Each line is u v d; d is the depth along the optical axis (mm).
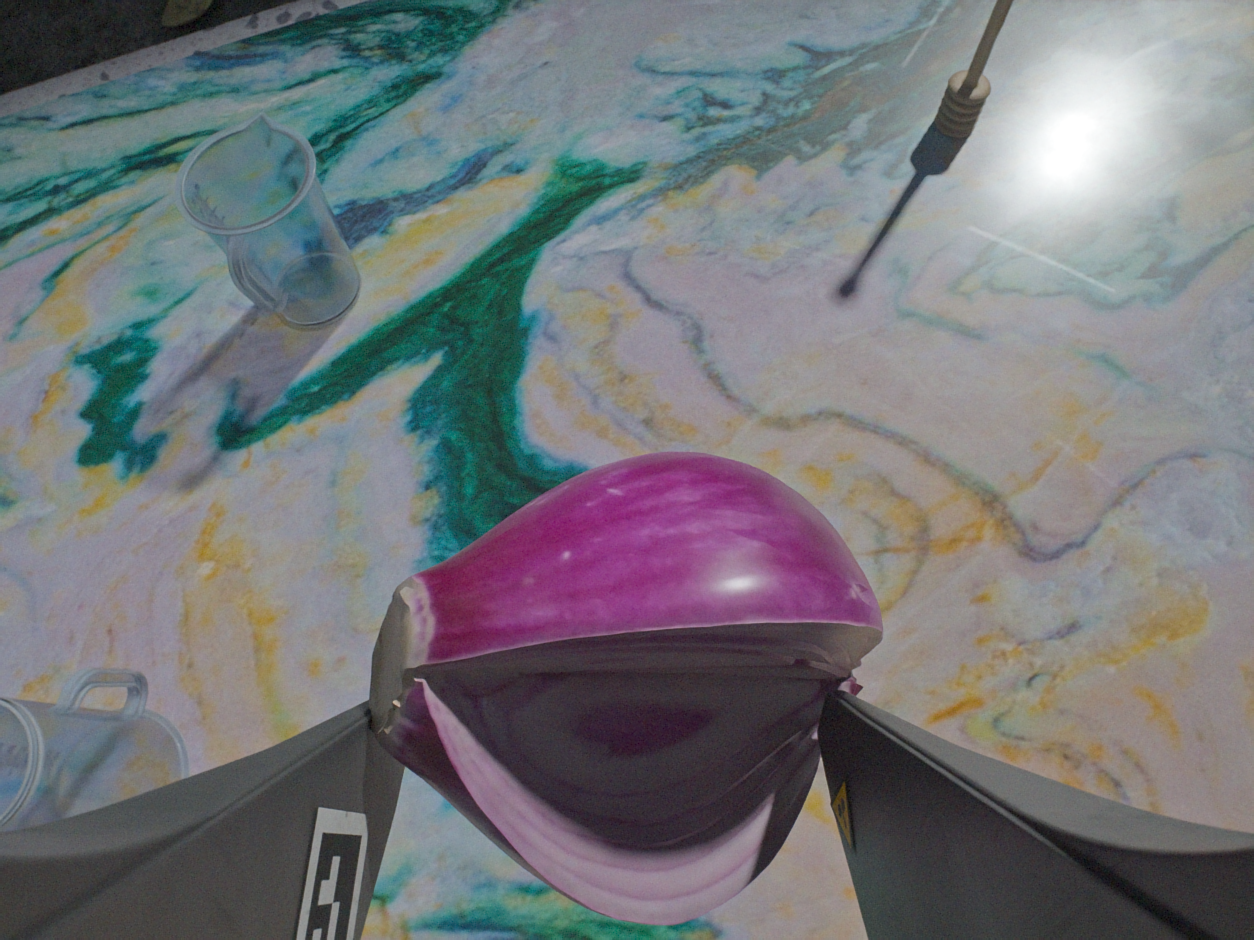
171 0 1802
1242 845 60
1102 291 382
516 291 396
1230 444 351
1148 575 331
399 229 413
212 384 384
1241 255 387
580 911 295
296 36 470
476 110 441
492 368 381
